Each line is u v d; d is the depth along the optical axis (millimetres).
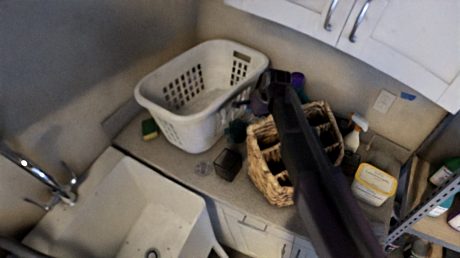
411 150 1204
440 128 1062
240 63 809
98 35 217
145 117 534
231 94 597
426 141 1091
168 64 464
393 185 974
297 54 802
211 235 766
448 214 1124
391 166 1194
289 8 419
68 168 244
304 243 915
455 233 1085
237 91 654
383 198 960
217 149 709
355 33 485
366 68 858
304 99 819
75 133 259
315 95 970
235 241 1066
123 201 492
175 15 454
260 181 696
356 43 507
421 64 553
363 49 521
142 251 567
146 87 409
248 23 659
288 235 873
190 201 639
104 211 396
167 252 649
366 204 994
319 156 393
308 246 936
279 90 463
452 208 1163
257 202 727
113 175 415
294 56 808
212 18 601
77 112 246
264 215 723
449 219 1071
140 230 590
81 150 296
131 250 531
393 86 919
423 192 1104
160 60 513
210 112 528
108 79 313
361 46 514
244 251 1181
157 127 563
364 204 988
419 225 988
